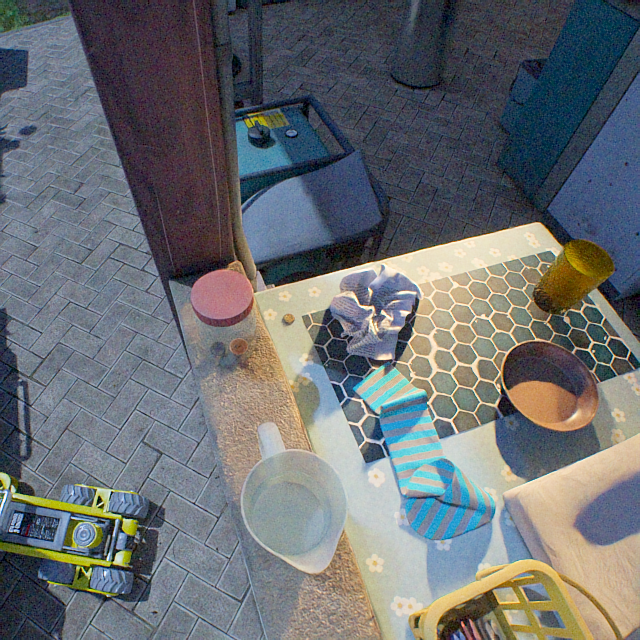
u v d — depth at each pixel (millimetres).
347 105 2387
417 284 656
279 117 1379
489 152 2133
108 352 1665
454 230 1871
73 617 1229
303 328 628
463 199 1966
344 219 1213
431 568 467
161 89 364
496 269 662
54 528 1229
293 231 1186
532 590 447
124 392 1577
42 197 2145
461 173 2058
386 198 1127
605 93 1408
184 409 1532
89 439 1498
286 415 480
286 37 2864
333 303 594
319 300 651
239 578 1260
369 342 585
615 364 571
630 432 523
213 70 363
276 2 3165
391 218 1925
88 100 2596
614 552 444
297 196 1199
